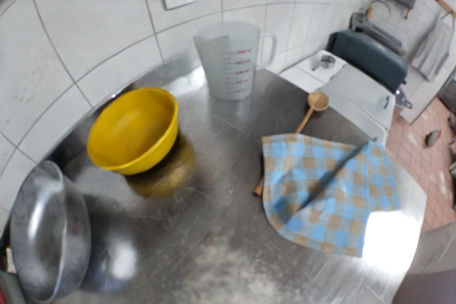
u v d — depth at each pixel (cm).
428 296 35.8
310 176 27.0
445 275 29.3
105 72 26.2
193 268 20.7
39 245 16.9
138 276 19.5
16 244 10.8
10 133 12.6
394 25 96.1
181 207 24.9
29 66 10.9
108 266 19.6
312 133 31.6
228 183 26.8
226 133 31.3
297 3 50.1
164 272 20.2
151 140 30.3
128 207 24.5
